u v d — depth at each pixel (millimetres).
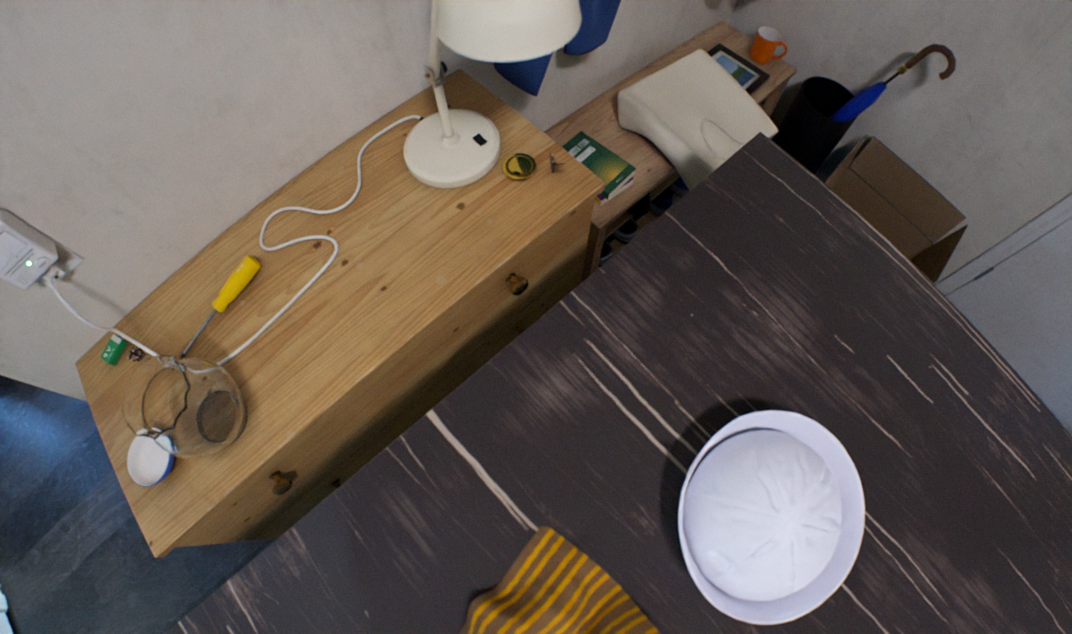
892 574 473
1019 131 960
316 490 849
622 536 505
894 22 1065
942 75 952
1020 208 1077
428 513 515
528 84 882
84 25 375
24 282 465
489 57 385
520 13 354
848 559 435
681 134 1158
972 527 487
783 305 607
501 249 713
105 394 626
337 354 653
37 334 559
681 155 1120
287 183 767
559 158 776
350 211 742
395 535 505
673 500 518
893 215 1439
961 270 1361
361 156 785
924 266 1300
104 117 462
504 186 756
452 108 823
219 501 574
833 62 1306
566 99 1208
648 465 534
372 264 706
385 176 767
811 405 556
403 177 765
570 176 762
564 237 833
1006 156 1031
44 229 483
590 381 572
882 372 570
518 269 791
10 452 1324
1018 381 558
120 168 522
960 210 1254
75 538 1226
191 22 467
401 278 696
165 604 1171
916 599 459
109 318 657
